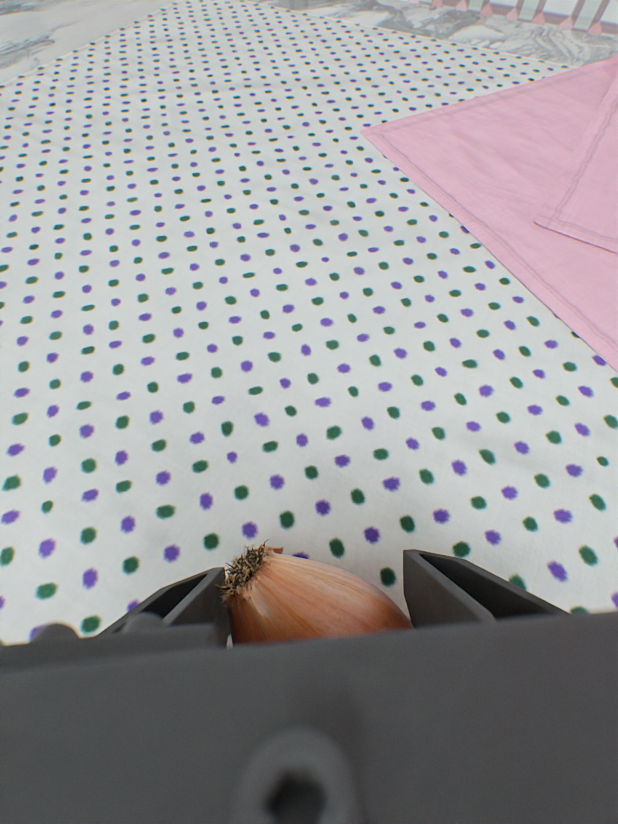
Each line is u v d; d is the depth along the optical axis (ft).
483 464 0.406
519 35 0.975
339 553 0.363
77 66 0.896
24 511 0.385
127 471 0.405
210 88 0.836
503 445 0.417
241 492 0.393
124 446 0.419
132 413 0.439
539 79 0.839
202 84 0.846
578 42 0.951
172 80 0.857
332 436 0.423
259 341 0.490
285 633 0.213
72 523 0.379
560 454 0.411
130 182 0.664
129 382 0.460
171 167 0.686
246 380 0.460
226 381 0.460
